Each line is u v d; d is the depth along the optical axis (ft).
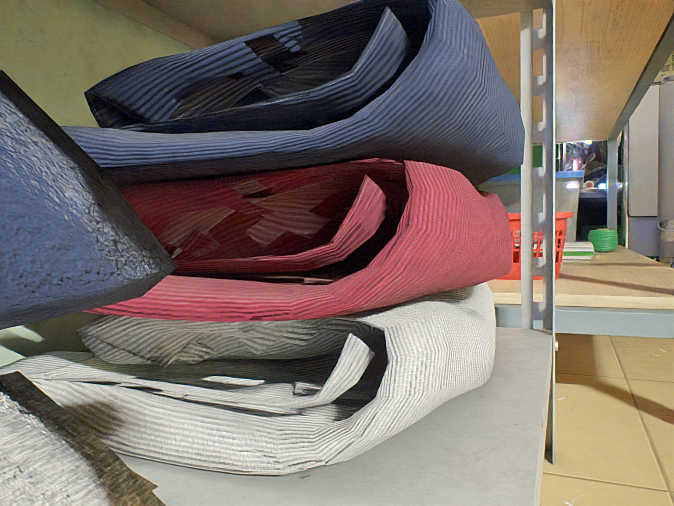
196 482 0.846
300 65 1.061
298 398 0.920
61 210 0.266
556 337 3.948
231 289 0.858
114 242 0.287
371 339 1.330
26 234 0.244
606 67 3.828
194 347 1.203
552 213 1.943
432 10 0.742
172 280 0.923
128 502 0.310
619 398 2.573
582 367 3.129
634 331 2.111
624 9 2.776
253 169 0.916
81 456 0.298
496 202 1.388
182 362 1.405
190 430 0.927
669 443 2.047
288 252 1.267
